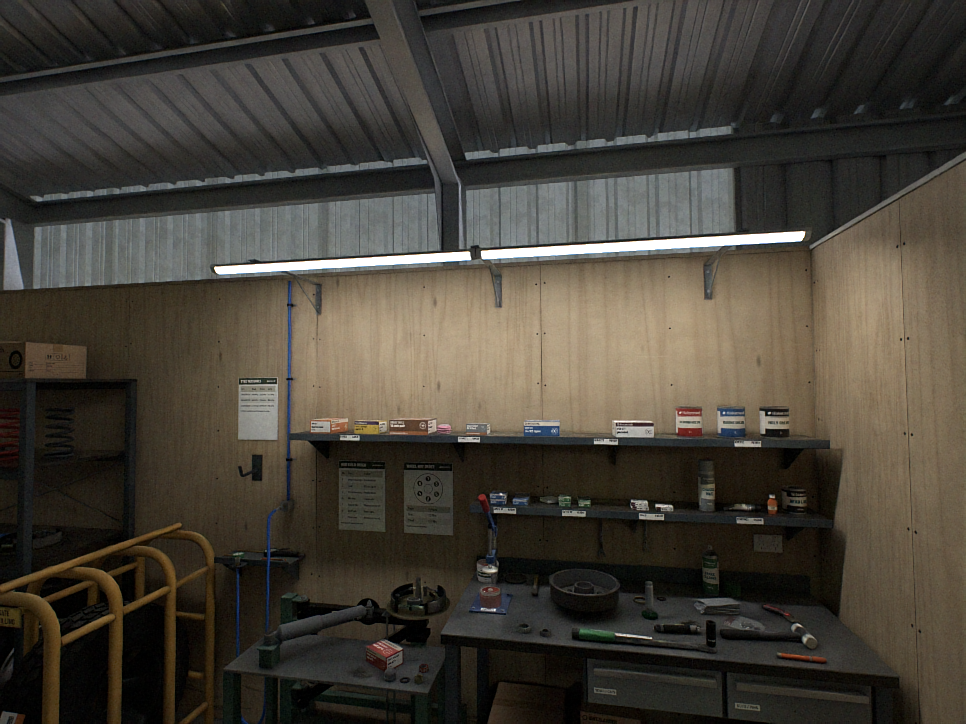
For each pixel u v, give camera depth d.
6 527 2.995
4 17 2.246
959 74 2.279
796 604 2.110
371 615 2.335
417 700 1.900
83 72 2.454
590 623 1.959
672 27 2.153
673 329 2.393
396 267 2.966
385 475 2.649
